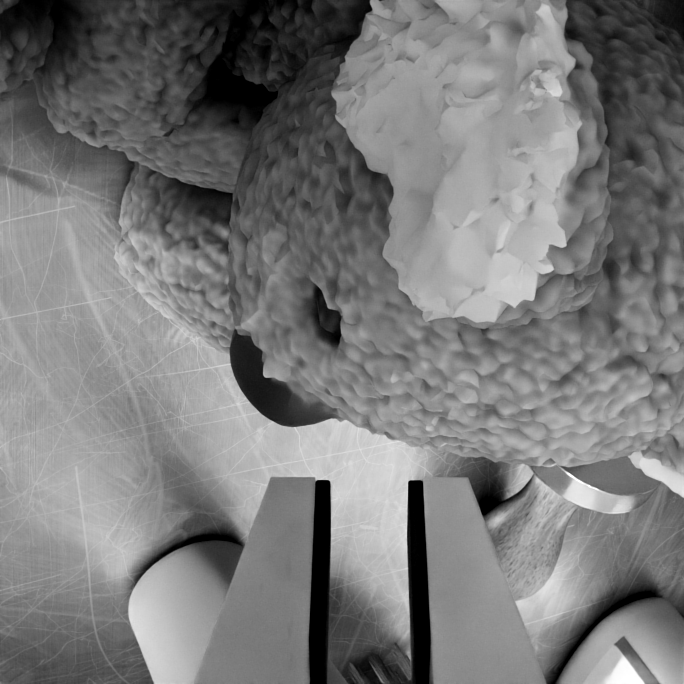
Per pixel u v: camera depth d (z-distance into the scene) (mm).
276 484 210
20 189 418
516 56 232
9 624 525
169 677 505
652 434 287
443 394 281
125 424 492
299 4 320
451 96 235
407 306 274
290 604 188
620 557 685
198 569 527
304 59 325
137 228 412
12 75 320
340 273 282
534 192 230
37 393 467
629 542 681
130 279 423
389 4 268
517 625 185
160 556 540
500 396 276
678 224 266
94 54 343
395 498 581
